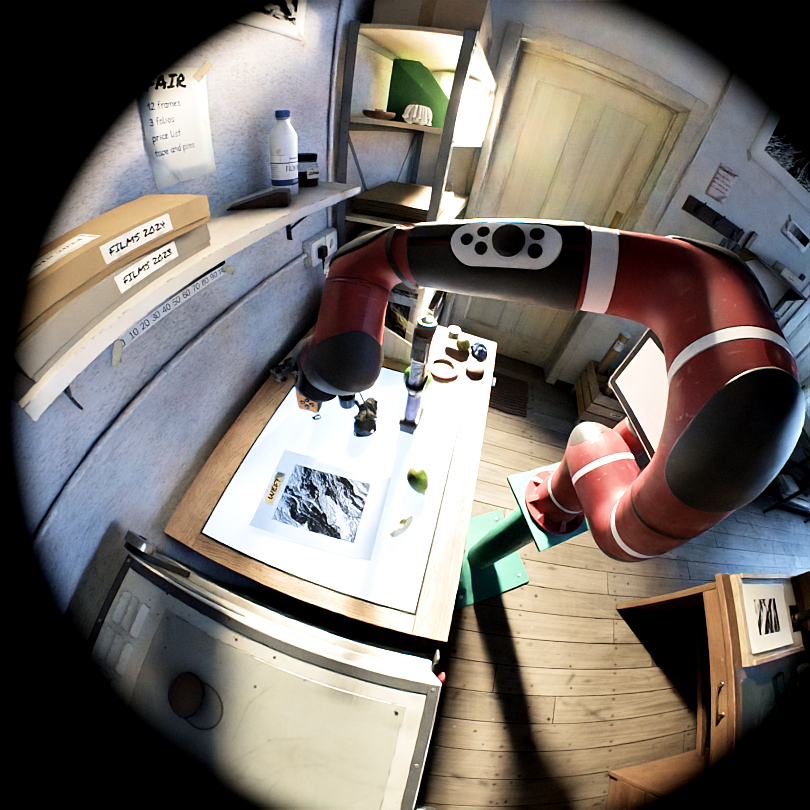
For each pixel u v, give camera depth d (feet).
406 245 0.948
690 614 4.550
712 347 0.516
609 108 3.574
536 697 3.424
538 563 4.922
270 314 2.625
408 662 1.537
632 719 3.191
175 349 1.596
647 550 1.021
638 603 4.071
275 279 2.504
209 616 1.096
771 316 0.480
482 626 4.075
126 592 0.979
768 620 2.255
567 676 3.680
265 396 2.537
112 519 1.228
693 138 3.144
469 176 4.668
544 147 4.417
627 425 1.779
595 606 4.526
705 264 0.612
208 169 1.266
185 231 0.906
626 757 2.734
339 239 3.230
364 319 1.073
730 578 2.716
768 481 0.481
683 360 0.592
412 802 0.749
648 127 3.600
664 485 0.693
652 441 1.603
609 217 5.107
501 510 5.475
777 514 6.904
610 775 2.526
